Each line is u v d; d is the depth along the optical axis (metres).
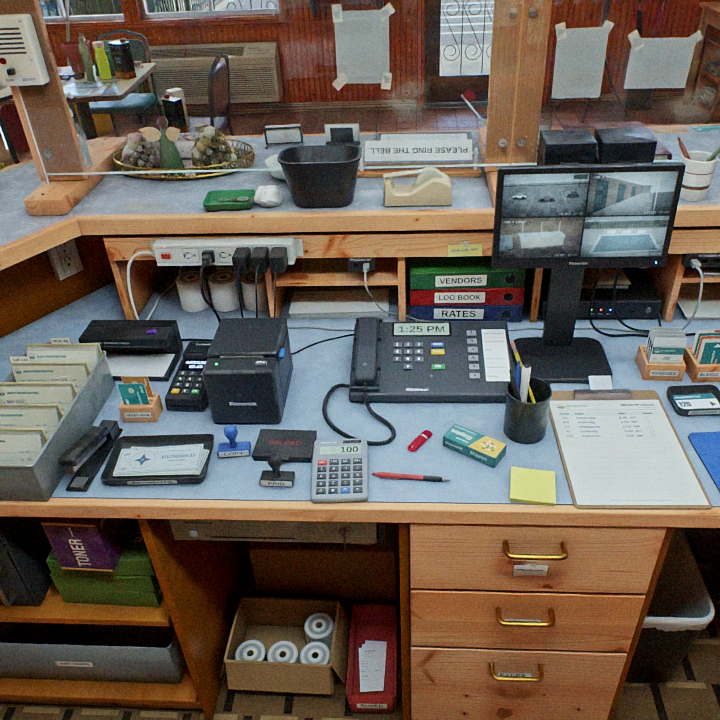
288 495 1.216
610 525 1.170
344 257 1.544
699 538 2.062
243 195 1.564
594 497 1.177
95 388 1.408
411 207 1.486
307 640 1.785
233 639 1.738
